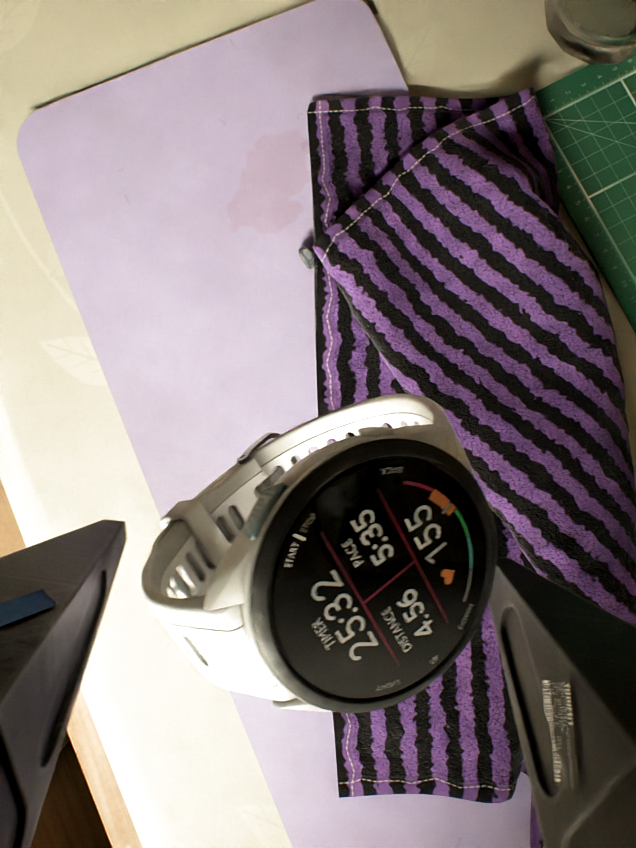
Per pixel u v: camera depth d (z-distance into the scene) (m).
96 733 0.287
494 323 0.280
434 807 0.282
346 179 0.292
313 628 0.081
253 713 0.284
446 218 0.282
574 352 0.273
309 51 0.306
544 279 0.272
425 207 0.286
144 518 0.294
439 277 0.285
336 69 0.306
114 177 0.301
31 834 0.073
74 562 0.089
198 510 0.122
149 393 0.294
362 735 0.278
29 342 0.299
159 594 0.095
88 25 0.310
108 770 0.286
